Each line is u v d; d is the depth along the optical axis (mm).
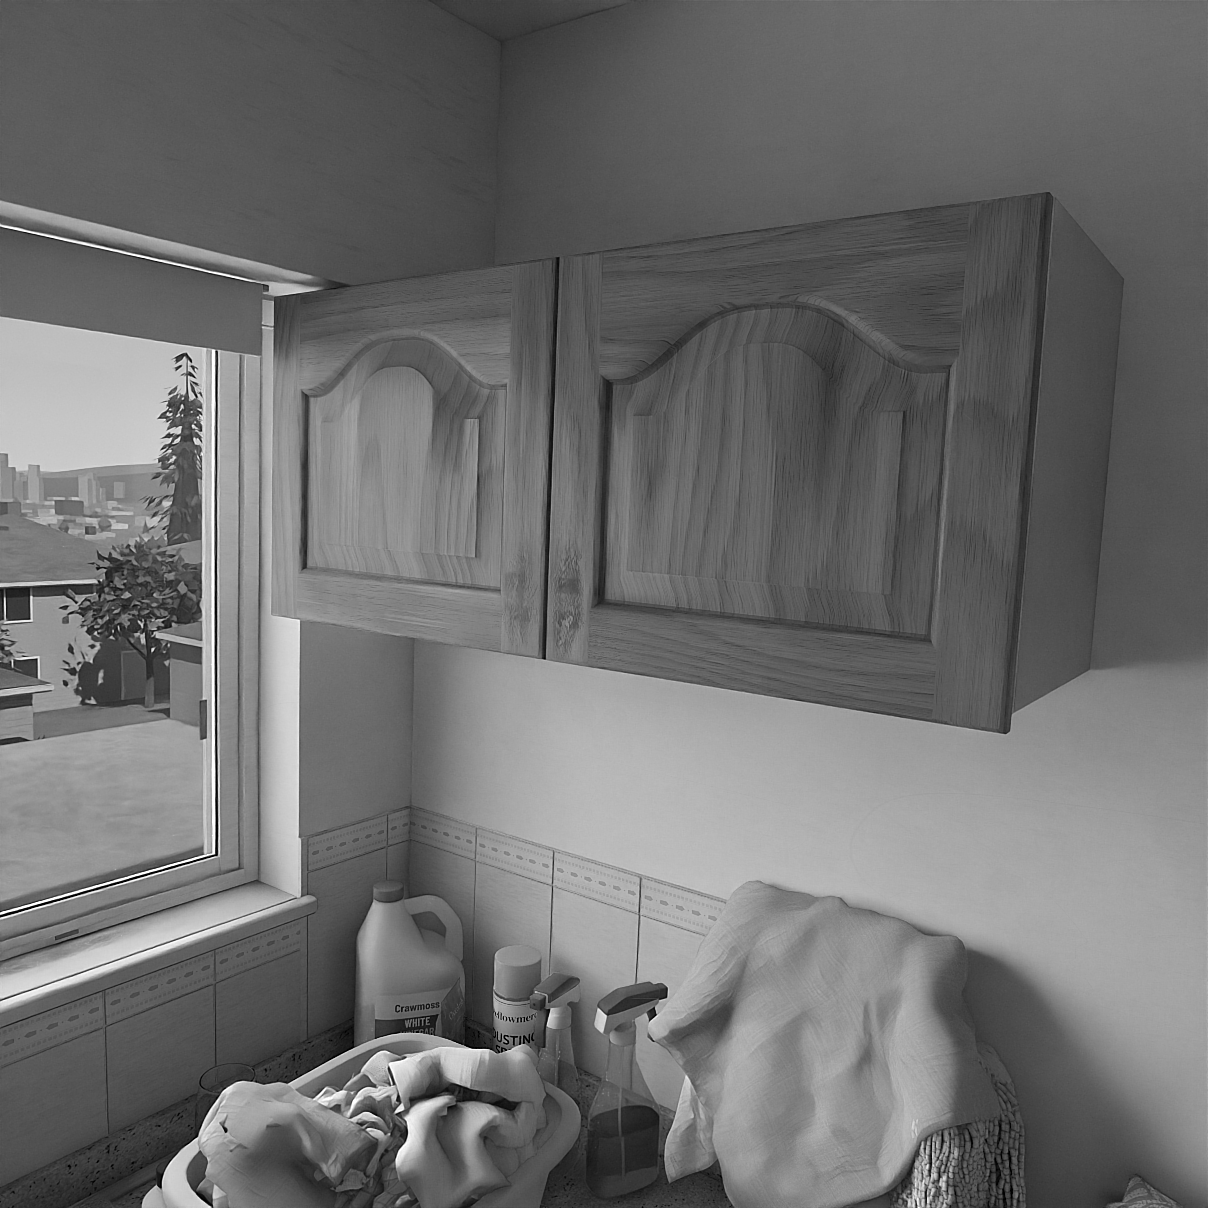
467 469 1079
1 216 975
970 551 774
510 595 1053
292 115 1162
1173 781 985
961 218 762
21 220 988
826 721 1199
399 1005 1409
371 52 1244
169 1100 1314
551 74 1377
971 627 777
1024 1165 1092
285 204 1167
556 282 997
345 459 1194
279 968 1440
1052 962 1063
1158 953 1002
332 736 1489
